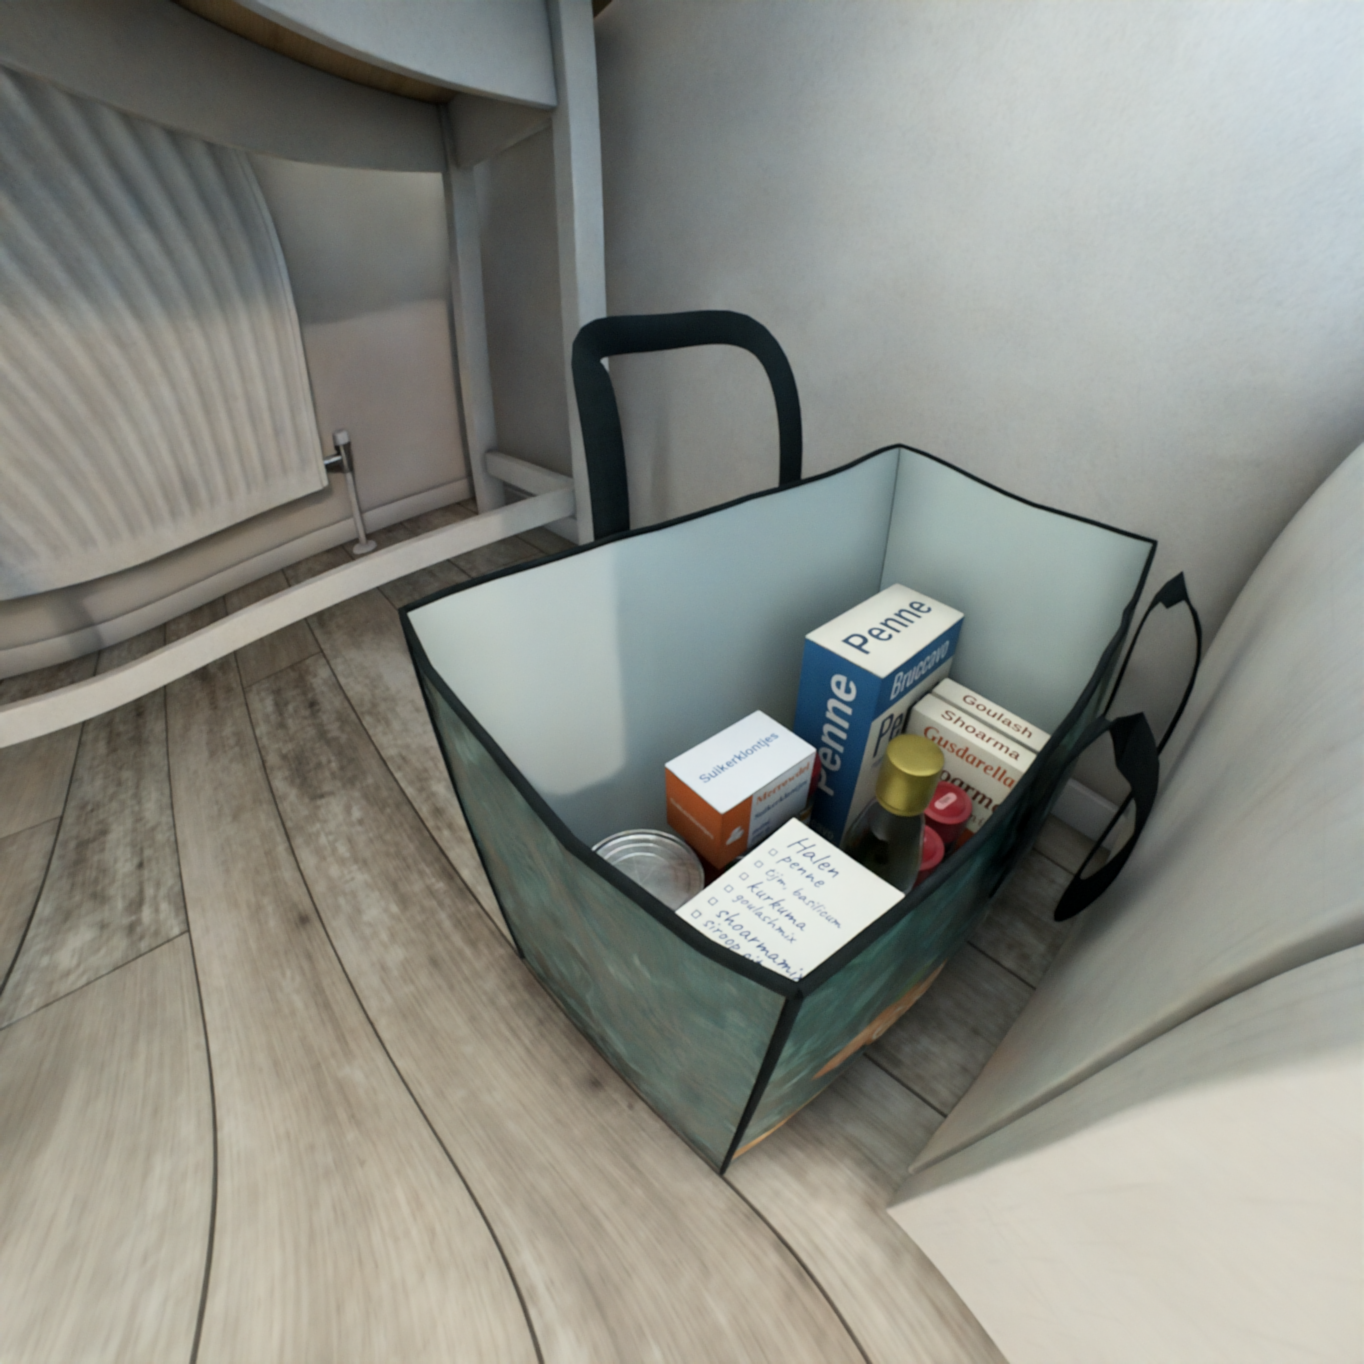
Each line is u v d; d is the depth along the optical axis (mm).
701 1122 250
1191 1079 75
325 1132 308
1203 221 278
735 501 368
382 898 472
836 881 298
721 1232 272
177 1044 345
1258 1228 76
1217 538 329
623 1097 346
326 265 806
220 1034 353
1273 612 197
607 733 398
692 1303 247
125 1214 281
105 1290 263
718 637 434
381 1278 255
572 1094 347
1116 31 281
